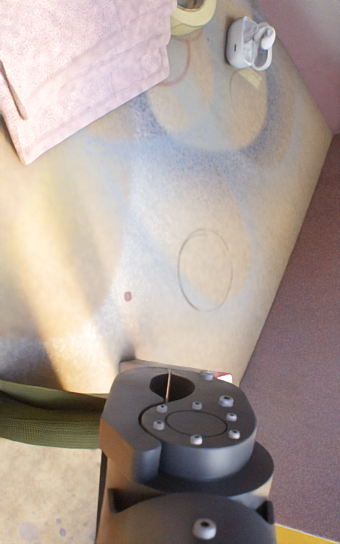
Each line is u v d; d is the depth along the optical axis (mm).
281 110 562
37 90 287
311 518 349
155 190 409
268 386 463
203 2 426
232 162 487
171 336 419
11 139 313
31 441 296
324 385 425
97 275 364
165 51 402
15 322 314
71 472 1308
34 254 326
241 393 216
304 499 364
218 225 468
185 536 120
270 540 133
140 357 393
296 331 486
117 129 380
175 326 423
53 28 282
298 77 600
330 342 451
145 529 127
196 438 160
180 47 436
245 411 194
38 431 300
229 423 180
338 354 436
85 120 351
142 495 153
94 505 1360
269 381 466
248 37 472
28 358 321
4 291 309
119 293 379
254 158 516
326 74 583
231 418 183
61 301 341
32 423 305
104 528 145
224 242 474
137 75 382
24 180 320
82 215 355
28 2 267
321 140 637
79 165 353
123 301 382
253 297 507
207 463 158
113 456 164
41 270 330
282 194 555
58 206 340
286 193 562
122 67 364
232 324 481
